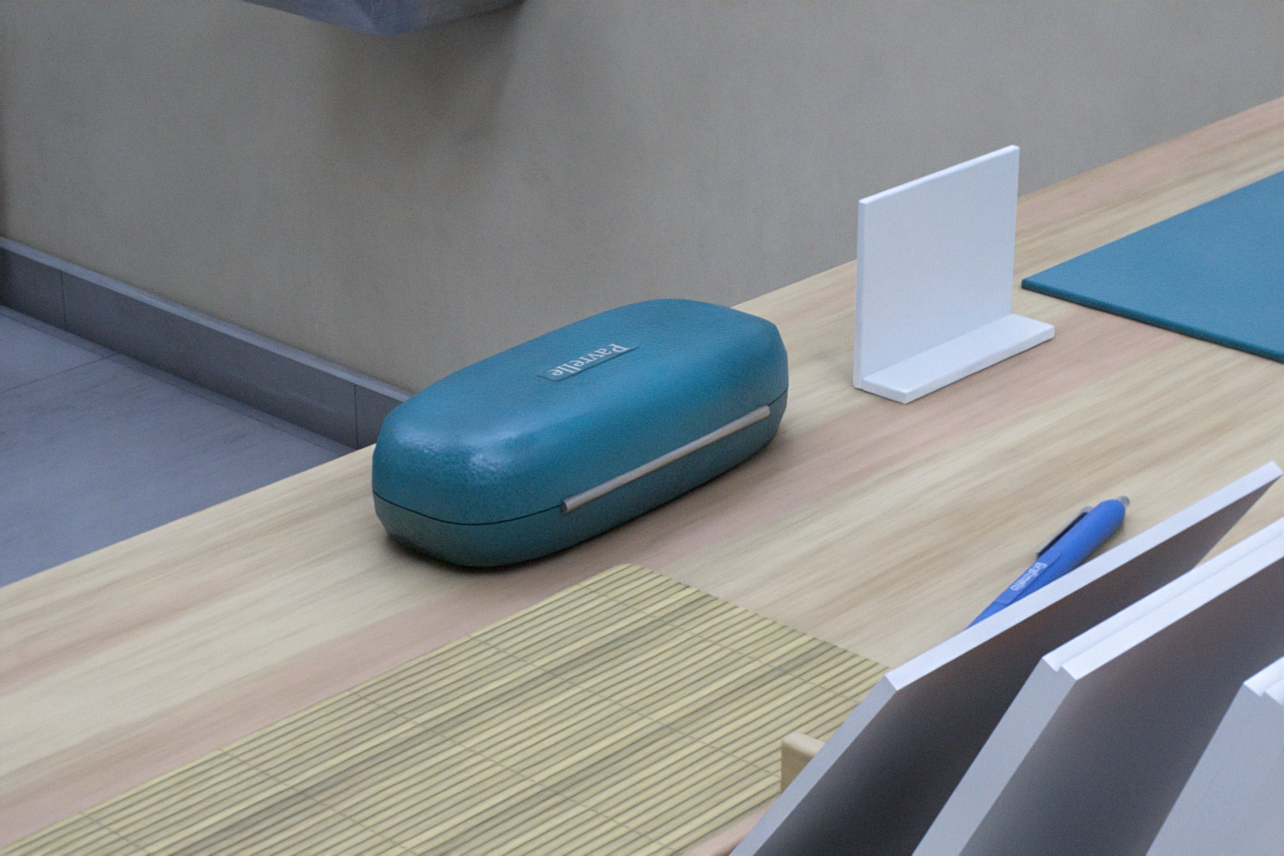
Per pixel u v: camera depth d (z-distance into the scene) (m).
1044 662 0.390
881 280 0.967
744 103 2.742
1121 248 1.105
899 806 0.504
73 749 0.739
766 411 0.905
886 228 0.961
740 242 2.801
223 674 0.779
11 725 0.752
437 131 3.075
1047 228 1.140
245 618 0.811
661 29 2.791
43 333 3.695
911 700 0.426
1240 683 0.471
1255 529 0.868
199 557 0.850
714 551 0.854
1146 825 0.504
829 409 0.960
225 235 3.408
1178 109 2.390
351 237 3.236
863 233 0.954
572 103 2.912
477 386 0.862
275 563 0.846
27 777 0.726
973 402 0.966
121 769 0.730
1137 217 1.154
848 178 2.676
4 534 3.107
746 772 0.720
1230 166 1.220
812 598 0.824
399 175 3.143
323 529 0.869
